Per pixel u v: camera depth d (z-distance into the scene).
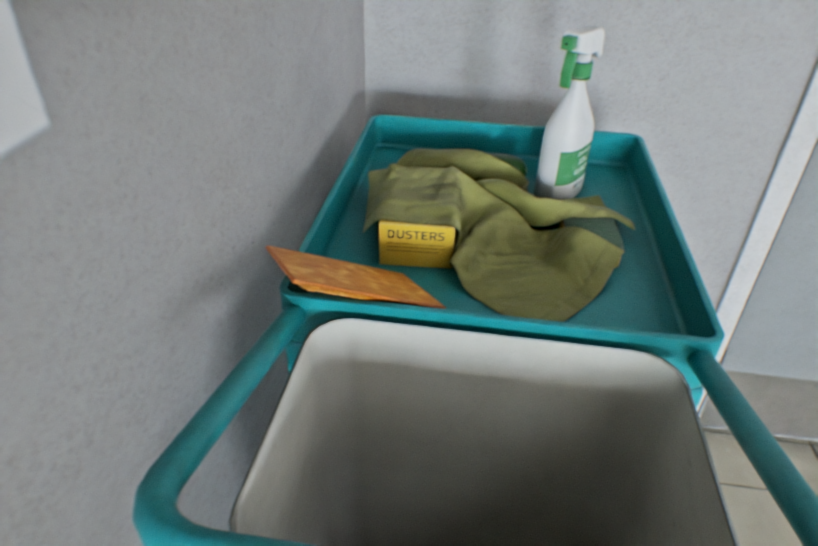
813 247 1.302
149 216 0.481
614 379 0.596
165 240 0.510
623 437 0.633
